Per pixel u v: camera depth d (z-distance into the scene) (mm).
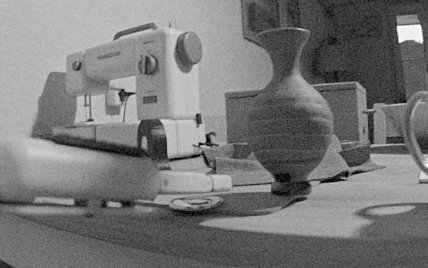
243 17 1970
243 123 840
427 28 3851
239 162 473
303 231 211
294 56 300
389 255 179
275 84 298
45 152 127
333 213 247
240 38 1953
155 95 745
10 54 819
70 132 842
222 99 1753
